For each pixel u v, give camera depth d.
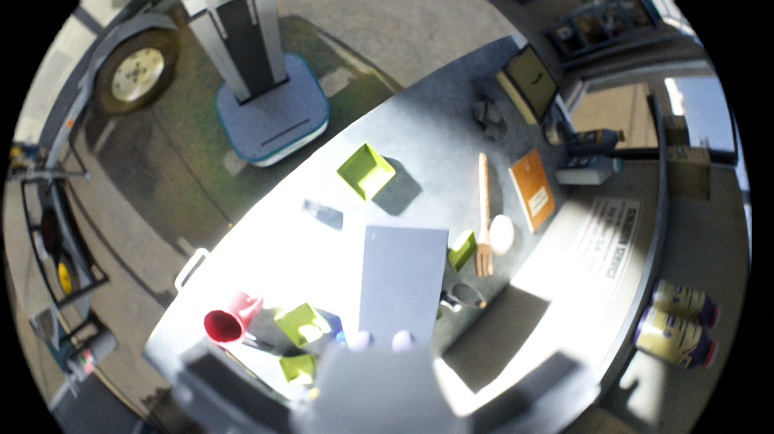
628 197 0.402
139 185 0.909
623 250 0.344
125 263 0.914
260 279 0.413
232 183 1.107
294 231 0.421
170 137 0.942
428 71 1.318
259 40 0.512
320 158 0.416
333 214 0.437
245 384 0.055
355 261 0.300
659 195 0.159
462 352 0.523
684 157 0.131
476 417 0.050
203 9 0.256
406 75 1.283
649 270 0.135
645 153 0.367
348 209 0.443
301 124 0.933
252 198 1.150
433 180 0.484
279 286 0.425
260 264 0.410
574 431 0.115
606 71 1.115
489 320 0.545
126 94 0.600
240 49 0.500
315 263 0.439
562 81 1.671
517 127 0.536
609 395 0.176
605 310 0.305
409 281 0.266
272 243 0.412
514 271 0.592
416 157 0.467
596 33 1.335
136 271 0.951
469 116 0.490
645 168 0.374
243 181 1.124
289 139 0.930
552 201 0.598
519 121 0.537
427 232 0.264
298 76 0.892
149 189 0.940
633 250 0.316
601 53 1.111
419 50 1.279
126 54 0.378
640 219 0.333
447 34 1.314
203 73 0.933
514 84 0.463
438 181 0.487
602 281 0.354
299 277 0.434
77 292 0.492
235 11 0.331
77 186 0.654
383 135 0.442
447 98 0.469
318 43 1.106
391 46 1.227
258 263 0.409
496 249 0.537
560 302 0.418
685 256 0.161
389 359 0.053
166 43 0.569
